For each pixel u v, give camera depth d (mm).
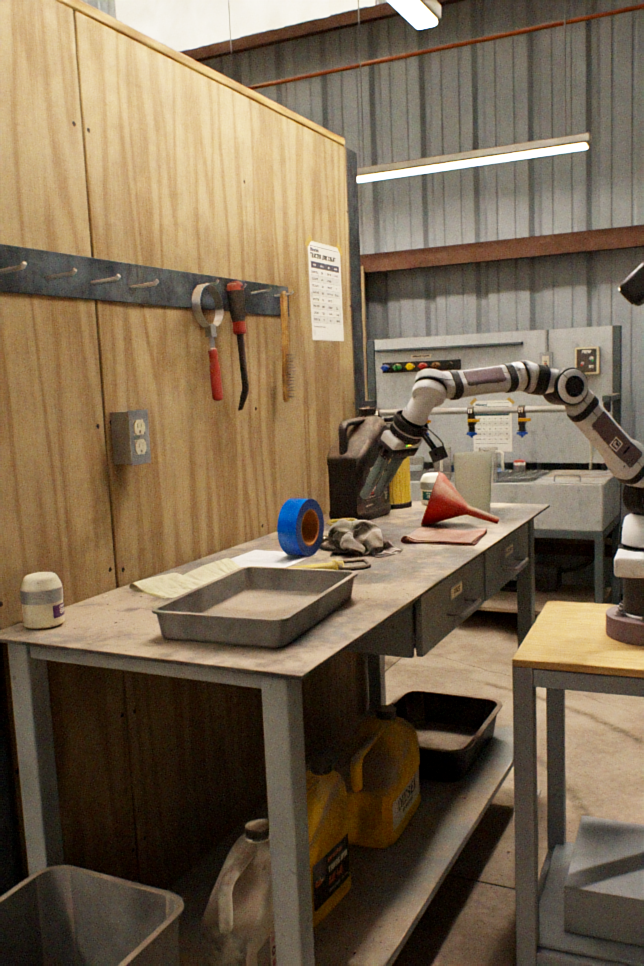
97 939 1445
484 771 2419
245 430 2229
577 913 1812
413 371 4972
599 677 1659
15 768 1557
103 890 1429
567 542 4807
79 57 1664
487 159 4167
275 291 2343
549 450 4718
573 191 4717
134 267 1816
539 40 4696
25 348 1558
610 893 1784
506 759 2488
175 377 1958
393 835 2050
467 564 2052
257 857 1568
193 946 1721
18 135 1533
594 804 2660
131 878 1856
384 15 4820
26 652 1483
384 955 1671
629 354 4703
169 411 1941
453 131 4944
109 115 1743
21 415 1553
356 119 5178
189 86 1982
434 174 5023
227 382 2149
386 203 5170
